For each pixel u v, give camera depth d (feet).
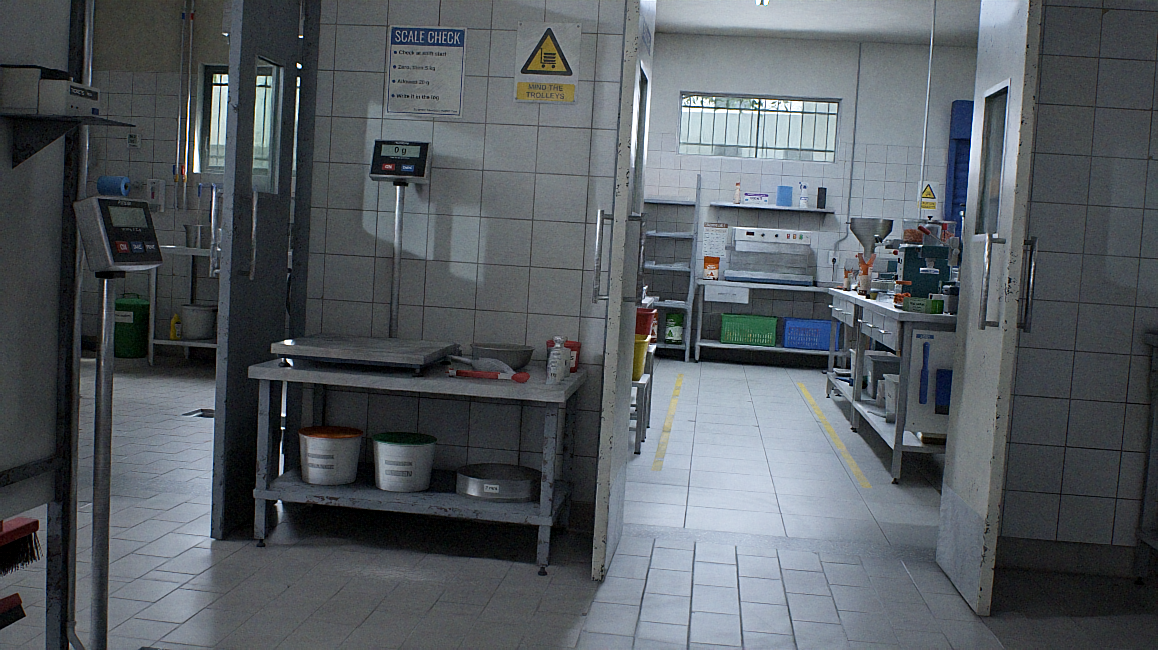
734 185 36.969
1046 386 13.405
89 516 13.390
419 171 13.706
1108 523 13.414
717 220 37.111
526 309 14.104
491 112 14.003
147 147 29.005
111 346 8.469
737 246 35.865
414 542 13.232
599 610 11.190
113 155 29.132
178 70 28.786
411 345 13.074
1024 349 13.410
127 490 14.790
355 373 12.290
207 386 24.500
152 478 15.591
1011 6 11.821
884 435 19.302
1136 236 13.171
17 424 8.102
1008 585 12.851
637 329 21.306
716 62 36.799
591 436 14.106
